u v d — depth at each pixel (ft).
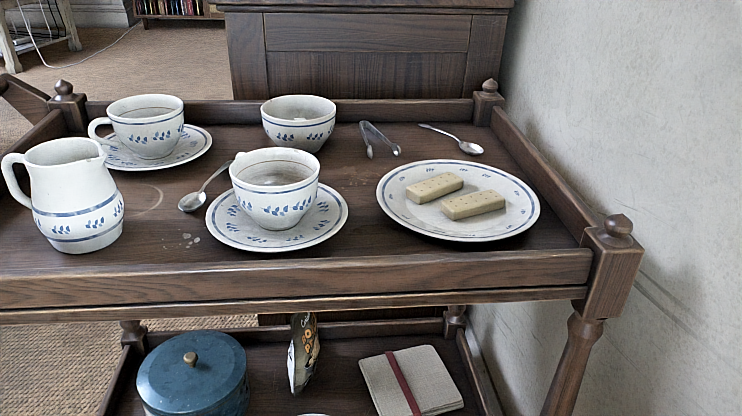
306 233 1.729
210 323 4.614
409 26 2.781
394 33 2.792
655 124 1.736
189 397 2.637
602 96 2.050
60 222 1.554
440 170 2.158
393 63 2.892
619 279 1.560
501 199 1.915
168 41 12.870
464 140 2.509
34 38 11.218
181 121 2.177
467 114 2.688
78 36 13.025
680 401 1.651
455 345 3.410
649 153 1.771
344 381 3.133
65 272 1.391
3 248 1.667
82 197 1.555
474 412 2.973
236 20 2.677
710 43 1.486
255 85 2.862
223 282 1.450
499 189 2.053
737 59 1.393
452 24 2.798
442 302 1.563
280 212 1.658
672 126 1.653
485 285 1.554
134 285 1.425
